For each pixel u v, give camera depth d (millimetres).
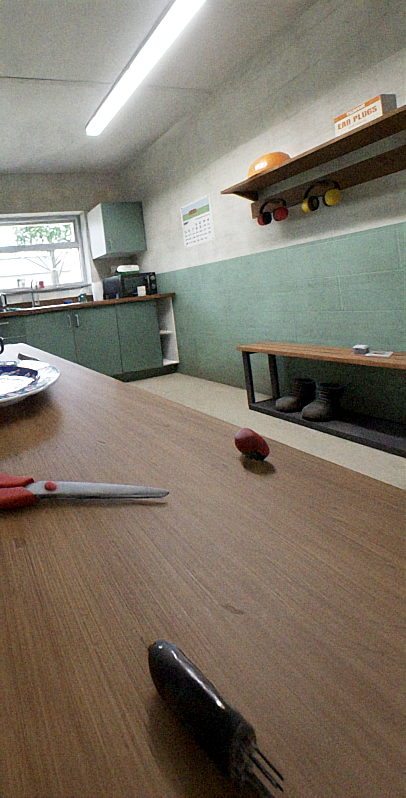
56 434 328
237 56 1842
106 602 140
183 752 92
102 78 1895
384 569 140
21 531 191
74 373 602
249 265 2029
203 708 91
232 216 2108
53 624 133
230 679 108
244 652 115
